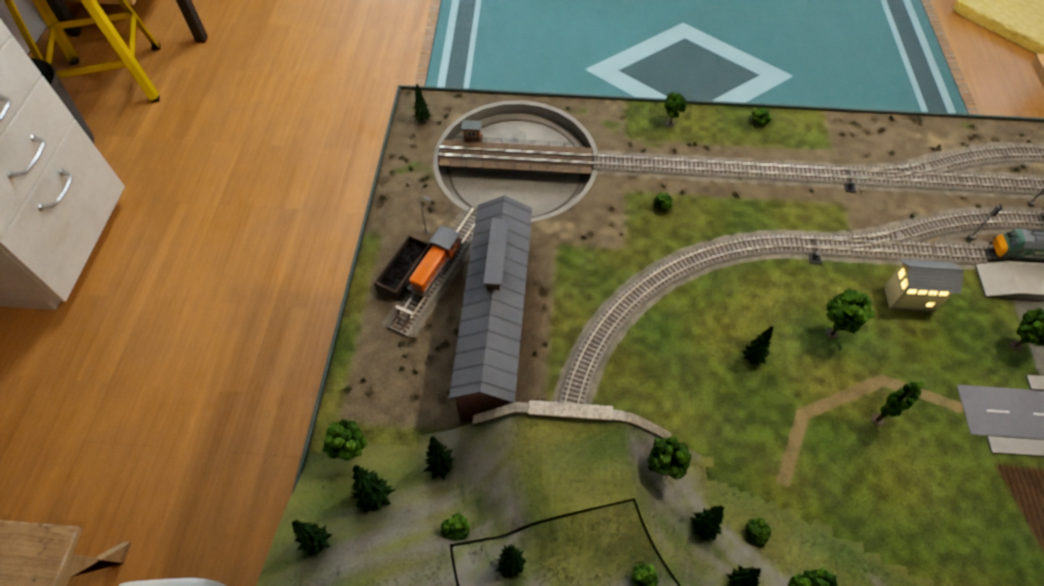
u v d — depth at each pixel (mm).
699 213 1119
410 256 1054
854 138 1209
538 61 2581
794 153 1190
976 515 858
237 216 2192
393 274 1035
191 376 1890
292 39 2664
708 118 1237
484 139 1245
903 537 844
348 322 1012
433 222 1112
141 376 1891
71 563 1446
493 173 1200
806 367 969
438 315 1018
